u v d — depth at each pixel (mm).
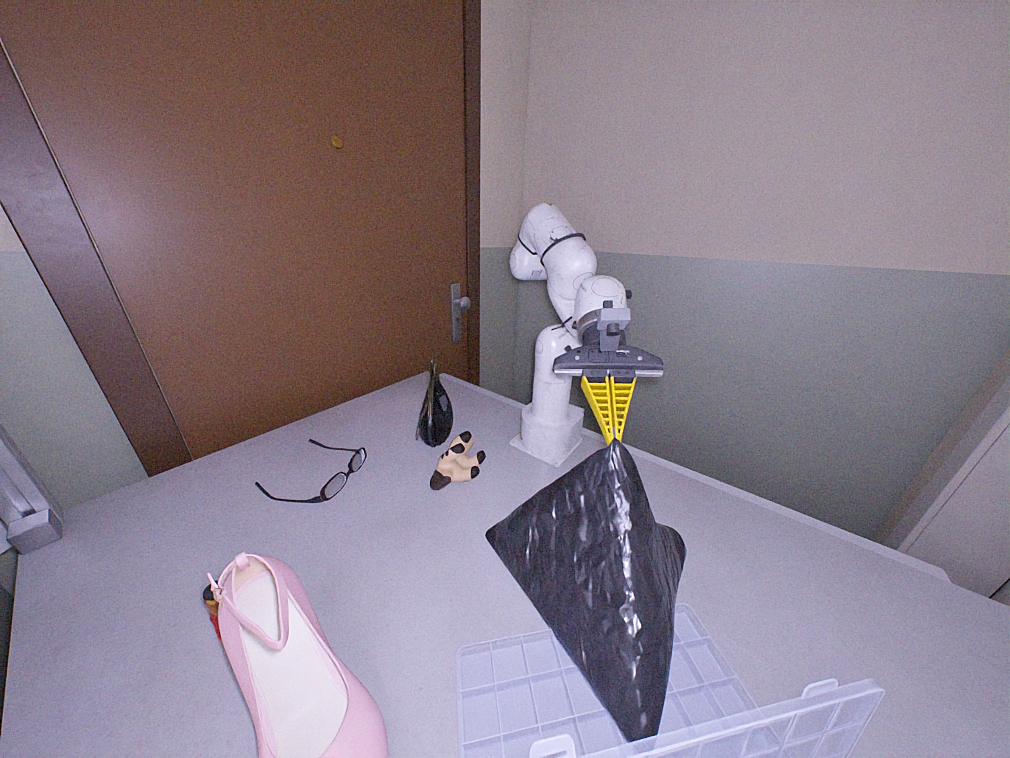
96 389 589
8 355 508
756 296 1011
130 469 653
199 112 592
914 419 880
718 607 413
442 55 934
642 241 1166
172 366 655
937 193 751
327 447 681
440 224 1090
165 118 563
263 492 552
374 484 592
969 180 721
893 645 381
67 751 285
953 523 782
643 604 306
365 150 836
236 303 709
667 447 1339
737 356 1090
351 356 961
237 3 593
